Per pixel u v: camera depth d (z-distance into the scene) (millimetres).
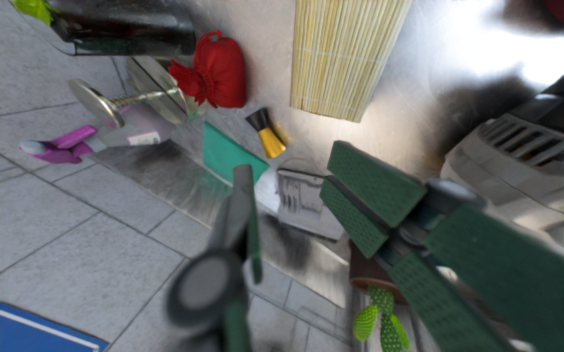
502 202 115
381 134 211
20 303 208
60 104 247
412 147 208
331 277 493
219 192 425
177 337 269
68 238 256
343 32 152
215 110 289
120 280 265
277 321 366
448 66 147
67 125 272
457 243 53
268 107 245
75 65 234
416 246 72
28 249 231
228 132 317
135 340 243
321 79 187
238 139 321
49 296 222
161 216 341
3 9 165
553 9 105
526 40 123
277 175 334
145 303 268
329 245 513
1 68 185
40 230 245
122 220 303
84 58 237
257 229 55
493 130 133
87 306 235
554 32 116
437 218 59
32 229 241
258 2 164
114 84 291
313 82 191
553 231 98
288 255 447
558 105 96
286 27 170
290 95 212
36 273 225
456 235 54
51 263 236
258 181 402
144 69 228
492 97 150
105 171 326
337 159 107
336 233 365
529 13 115
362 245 93
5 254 219
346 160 98
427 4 128
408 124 192
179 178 384
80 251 257
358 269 314
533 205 101
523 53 127
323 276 478
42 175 275
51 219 256
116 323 242
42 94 225
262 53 196
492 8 119
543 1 106
